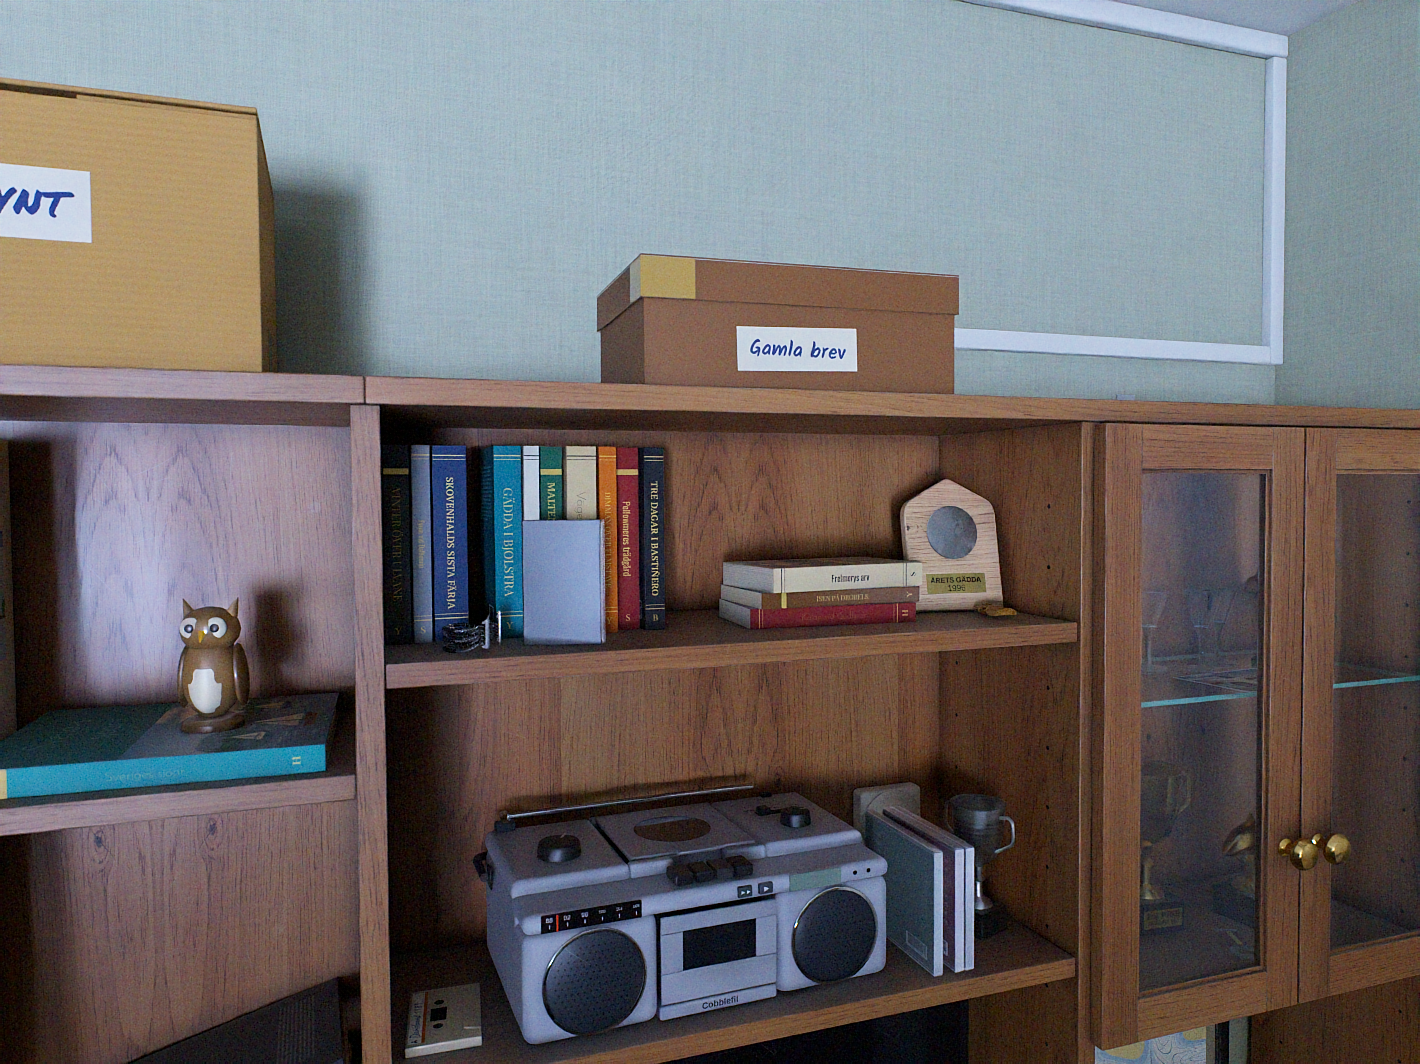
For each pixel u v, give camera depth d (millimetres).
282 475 992
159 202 731
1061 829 1043
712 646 879
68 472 930
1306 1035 1383
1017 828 1113
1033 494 1076
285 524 995
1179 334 1404
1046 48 1314
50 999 937
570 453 937
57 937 938
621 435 1109
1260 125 1443
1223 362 1425
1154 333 1389
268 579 991
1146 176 1376
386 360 1046
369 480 775
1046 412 981
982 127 1285
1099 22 1325
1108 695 999
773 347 923
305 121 1013
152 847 963
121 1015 958
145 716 893
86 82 947
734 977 920
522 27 1084
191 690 829
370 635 778
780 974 940
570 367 1112
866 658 1222
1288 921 1092
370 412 773
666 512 1129
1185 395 1411
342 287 1029
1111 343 1345
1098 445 1000
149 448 952
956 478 1213
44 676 928
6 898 923
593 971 863
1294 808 1090
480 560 1060
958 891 992
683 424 1015
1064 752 1037
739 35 1168
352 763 814
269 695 994
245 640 985
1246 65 1431
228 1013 990
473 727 1063
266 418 902
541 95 1093
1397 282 1293
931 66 1257
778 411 884
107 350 722
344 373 1032
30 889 929
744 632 955
